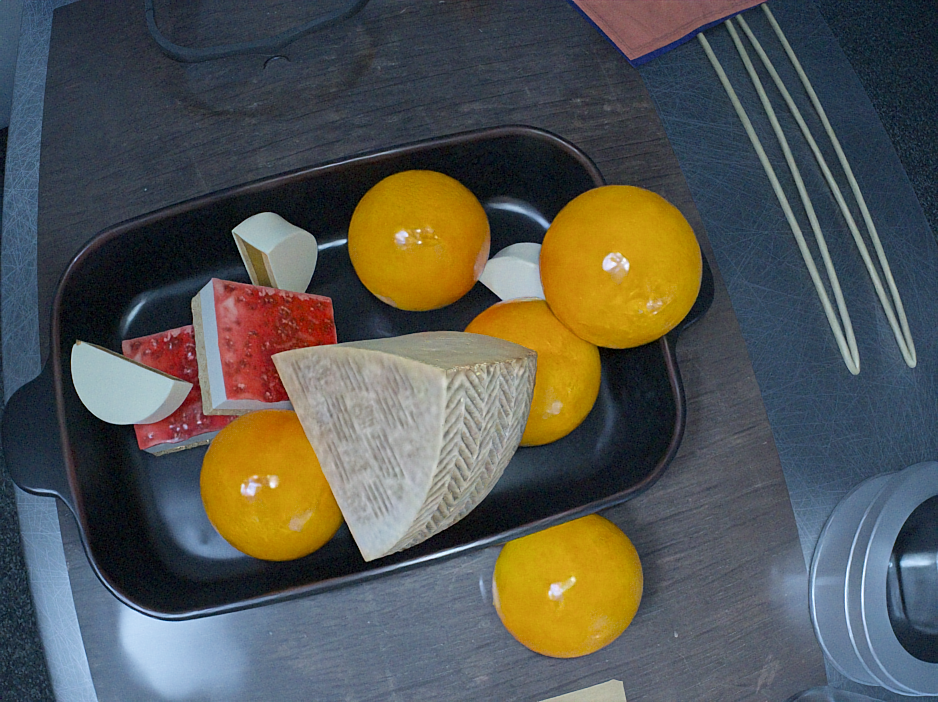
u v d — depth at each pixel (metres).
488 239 0.381
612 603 0.319
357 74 0.472
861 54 1.660
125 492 0.369
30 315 0.413
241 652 0.370
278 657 0.371
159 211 0.359
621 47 0.491
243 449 0.321
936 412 0.436
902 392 0.438
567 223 0.313
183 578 0.363
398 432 0.286
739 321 0.442
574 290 0.309
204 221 0.377
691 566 0.398
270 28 0.480
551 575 0.321
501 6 0.497
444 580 0.389
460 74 0.477
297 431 0.333
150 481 0.383
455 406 0.271
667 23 0.503
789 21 0.523
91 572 0.374
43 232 0.428
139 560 0.349
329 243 0.426
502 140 0.392
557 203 0.424
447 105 0.469
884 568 0.344
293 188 0.378
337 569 0.338
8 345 0.407
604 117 0.475
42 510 0.381
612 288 0.299
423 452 0.278
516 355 0.302
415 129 0.462
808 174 0.479
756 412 0.426
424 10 0.492
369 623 0.380
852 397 0.434
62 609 0.367
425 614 0.383
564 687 0.376
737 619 0.391
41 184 0.437
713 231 0.458
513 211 0.439
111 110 0.455
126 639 0.365
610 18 0.499
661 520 0.405
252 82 0.466
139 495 0.377
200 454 0.389
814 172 0.480
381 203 0.360
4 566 1.174
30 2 0.484
